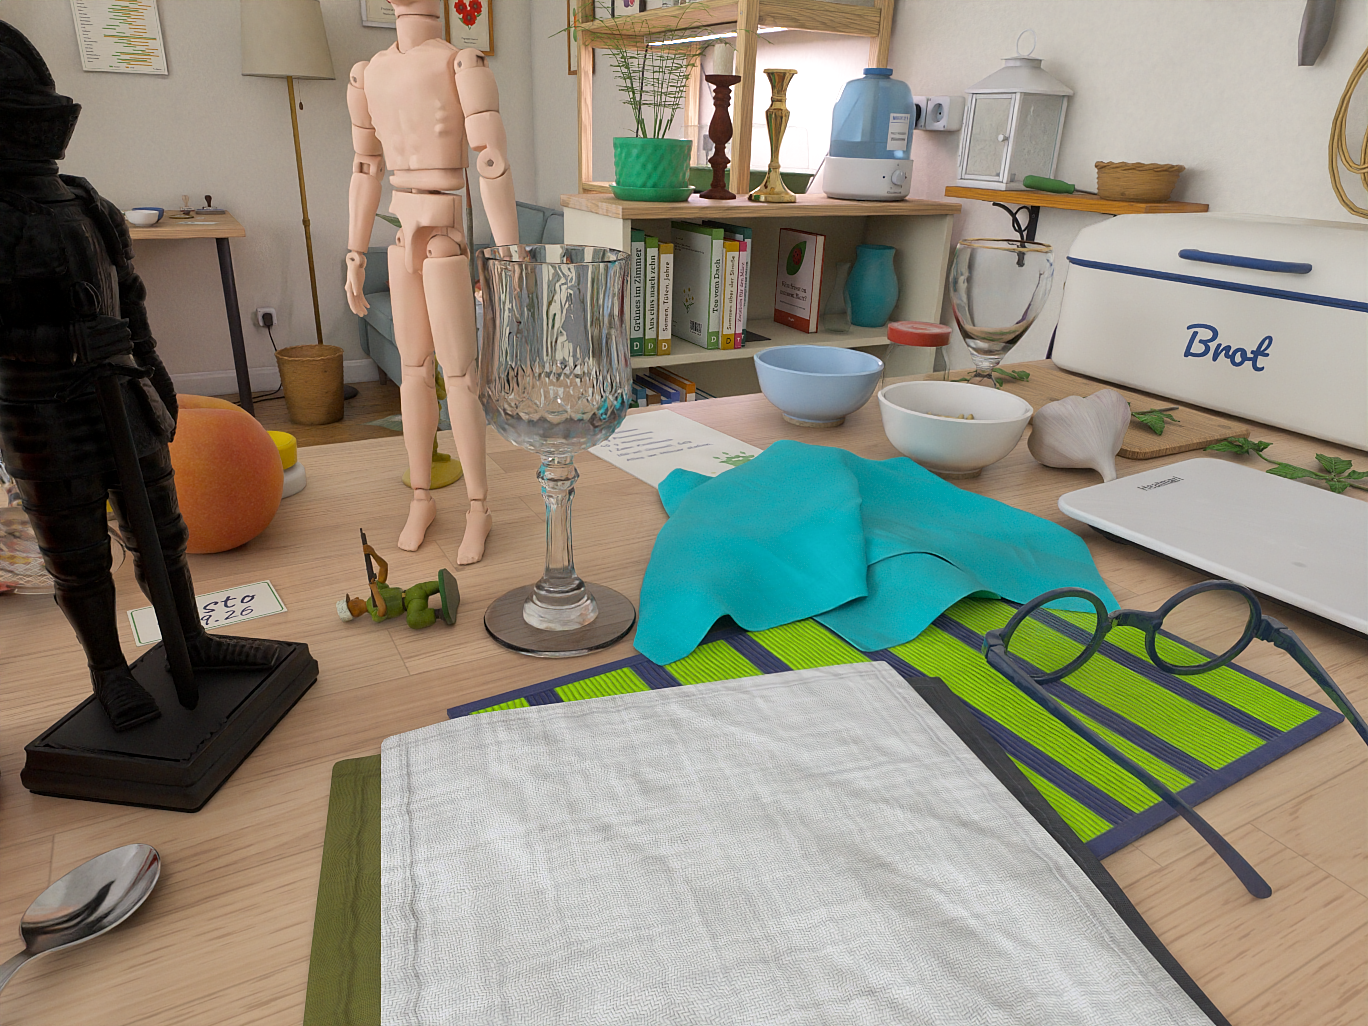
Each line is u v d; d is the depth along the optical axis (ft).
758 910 0.845
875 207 6.211
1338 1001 0.804
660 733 1.087
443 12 12.646
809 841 0.930
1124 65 5.510
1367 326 2.188
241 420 1.484
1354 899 0.915
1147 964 0.820
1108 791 1.040
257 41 10.955
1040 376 2.789
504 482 1.900
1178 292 2.573
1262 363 2.409
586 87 8.941
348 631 1.329
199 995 0.773
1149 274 2.636
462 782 1.001
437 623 1.358
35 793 0.992
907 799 0.993
